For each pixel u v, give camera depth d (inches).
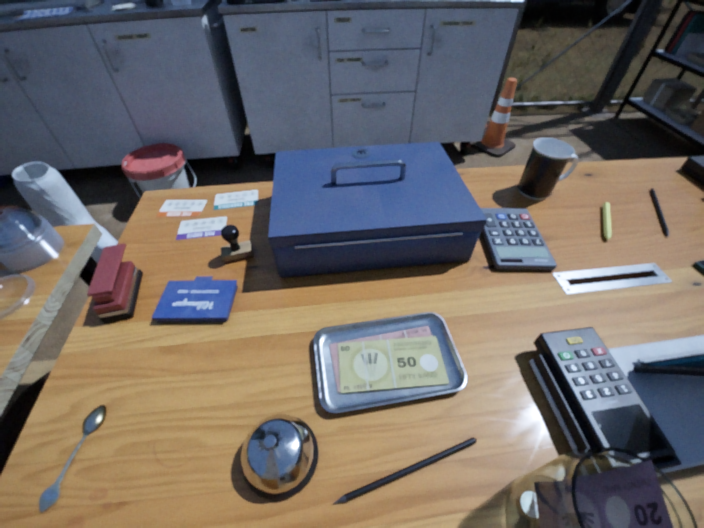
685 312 19.27
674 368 14.10
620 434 13.21
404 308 19.64
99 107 68.17
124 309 18.62
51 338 51.86
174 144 76.30
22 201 77.46
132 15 57.34
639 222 25.00
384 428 15.08
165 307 19.04
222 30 73.47
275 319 19.14
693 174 29.21
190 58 63.84
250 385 16.47
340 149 25.12
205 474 13.80
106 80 64.63
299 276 21.37
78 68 62.37
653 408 15.04
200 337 18.34
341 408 15.54
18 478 13.53
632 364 16.57
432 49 66.47
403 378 16.45
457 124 81.00
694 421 14.58
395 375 16.56
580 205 26.44
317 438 14.80
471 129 82.41
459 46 67.93
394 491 13.39
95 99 66.92
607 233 23.47
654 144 95.87
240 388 16.37
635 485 9.63
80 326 18.80
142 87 66.51
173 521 12.66
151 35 60.16
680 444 13.94
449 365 17.04
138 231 24.46
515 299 20.04
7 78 61.72
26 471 13.72
